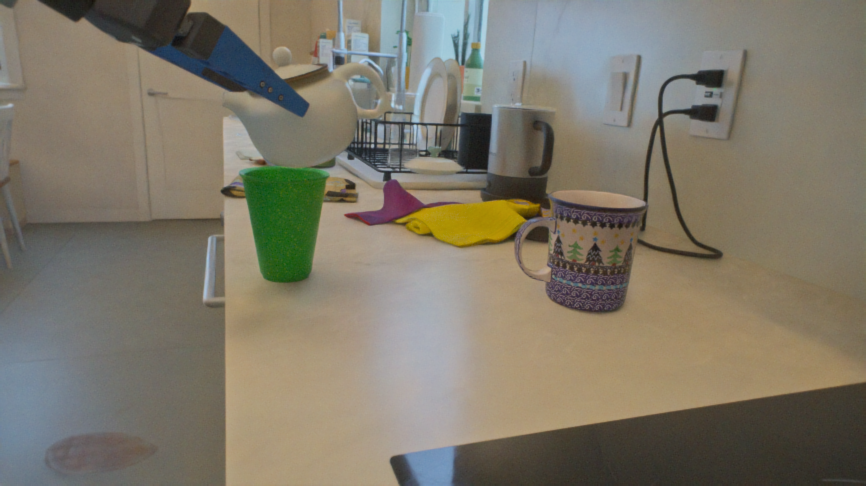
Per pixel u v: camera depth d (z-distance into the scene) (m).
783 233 0.708
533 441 0.327
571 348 0.460
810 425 0.363
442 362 0.422
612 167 1.014
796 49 0.685
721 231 0.796
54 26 3.913
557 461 0.311
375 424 0.341
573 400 0.381
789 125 0.696
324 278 0.586
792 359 0.466
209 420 1.934
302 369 0.400
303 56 4.476
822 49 0.656
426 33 2.023
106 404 1.993
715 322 0.534
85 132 4.135
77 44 3.981
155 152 4.316
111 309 2.772
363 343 0.445
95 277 3.177
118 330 2.555
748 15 0.745
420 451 0.312
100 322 2.624
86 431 1.841
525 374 0.412
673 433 0.344
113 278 3.178
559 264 0.539
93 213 4.278
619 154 0.995
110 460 1.712
